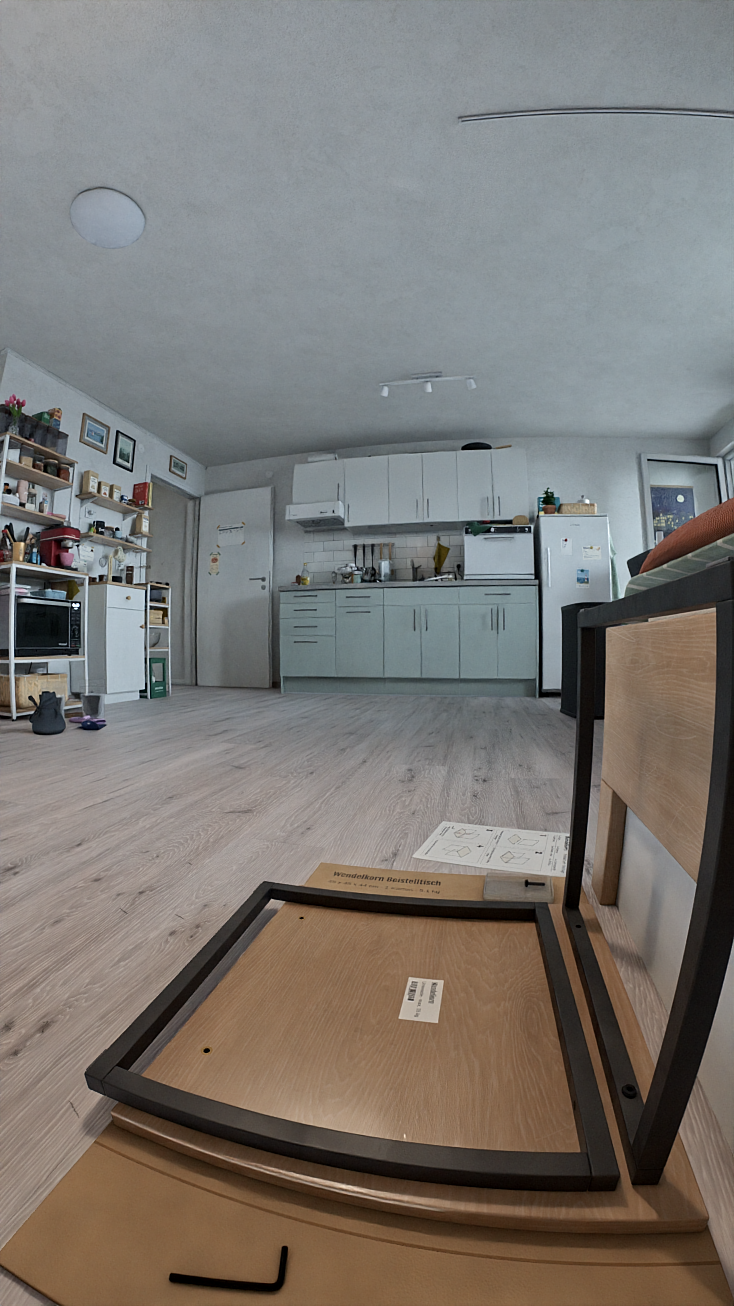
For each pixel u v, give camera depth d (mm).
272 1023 397
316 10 818
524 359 2840
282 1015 410
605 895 638
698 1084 296
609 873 638
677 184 1327
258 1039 374
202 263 1928
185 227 1677
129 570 3292
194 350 2692
